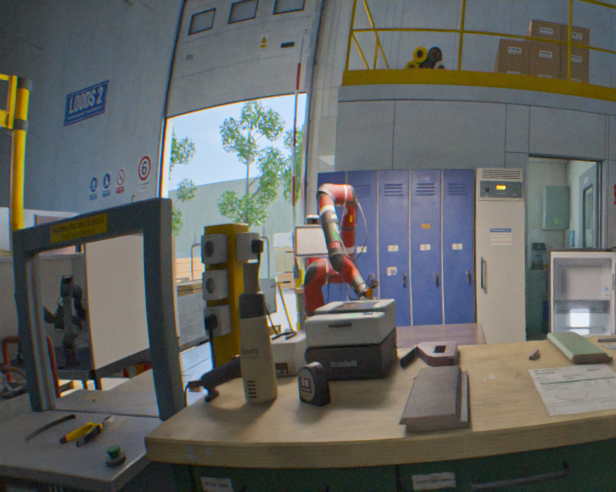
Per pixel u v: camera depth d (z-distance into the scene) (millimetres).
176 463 408
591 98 4192
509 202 3470
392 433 588
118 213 507
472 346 1202
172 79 3701
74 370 795
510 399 774
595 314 3428
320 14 4822
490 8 6013
